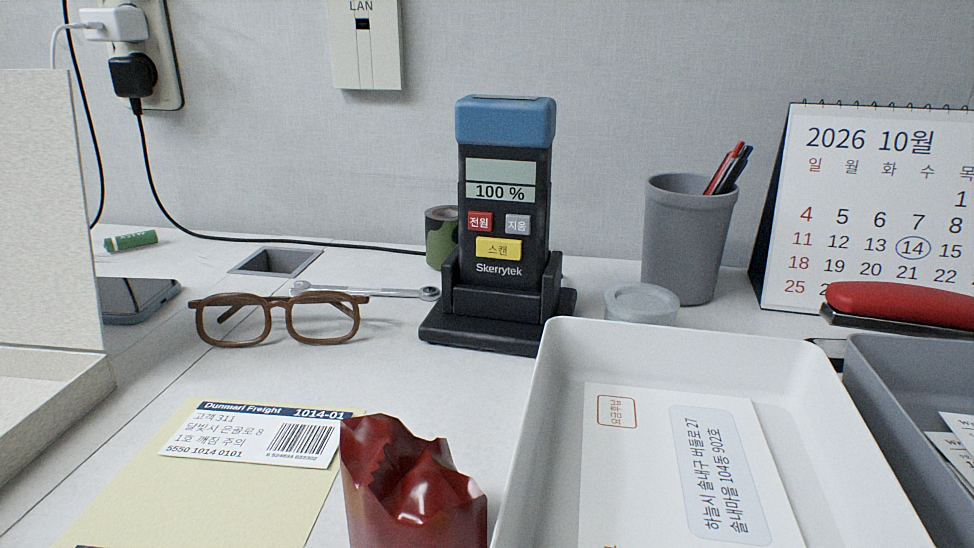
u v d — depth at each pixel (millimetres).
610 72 557
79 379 370
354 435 270
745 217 588
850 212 478
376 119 615
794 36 519
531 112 400
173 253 624
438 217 563
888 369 387
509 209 432
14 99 357
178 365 430
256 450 344
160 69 625
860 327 416
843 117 467
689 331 388
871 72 519
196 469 333
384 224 660
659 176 527
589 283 558
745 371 388
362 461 262
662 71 549
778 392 388
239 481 325
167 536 291
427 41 576
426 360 437
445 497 247
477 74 580
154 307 501
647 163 584
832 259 488
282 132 639
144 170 688
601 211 611
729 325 485
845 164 473
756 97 544
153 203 703
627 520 294
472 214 437
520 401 392
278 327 481
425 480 250
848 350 375
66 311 386
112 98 659
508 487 261
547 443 350
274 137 643
